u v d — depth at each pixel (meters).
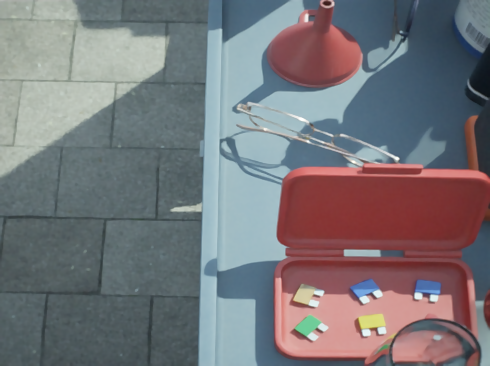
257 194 0.888
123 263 1.754
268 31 0.968
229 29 0.968
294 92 0.938
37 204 1.798
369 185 0.789
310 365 0.819
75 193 1.812
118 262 1.754
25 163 1.835
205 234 0.845
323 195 0.798
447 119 0.931
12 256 1.751
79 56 1.946
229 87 0.937
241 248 0.864
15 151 1.846
